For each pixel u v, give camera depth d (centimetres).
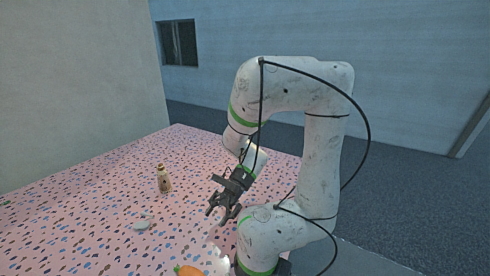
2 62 92.6
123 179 96.2
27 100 103.3
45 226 70.1
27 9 95.6
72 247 63.0
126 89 150.5
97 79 130.8
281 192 89.6
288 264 53.1
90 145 136.9
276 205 49.0
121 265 58.1
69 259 59.4
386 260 133.8
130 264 58.4
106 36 129.4
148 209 78.5
